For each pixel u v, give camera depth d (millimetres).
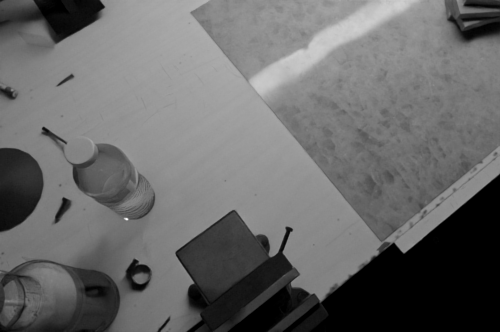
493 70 670
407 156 624
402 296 1423
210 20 698
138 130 637
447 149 628
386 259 1461
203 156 624
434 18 701
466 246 1362
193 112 647
